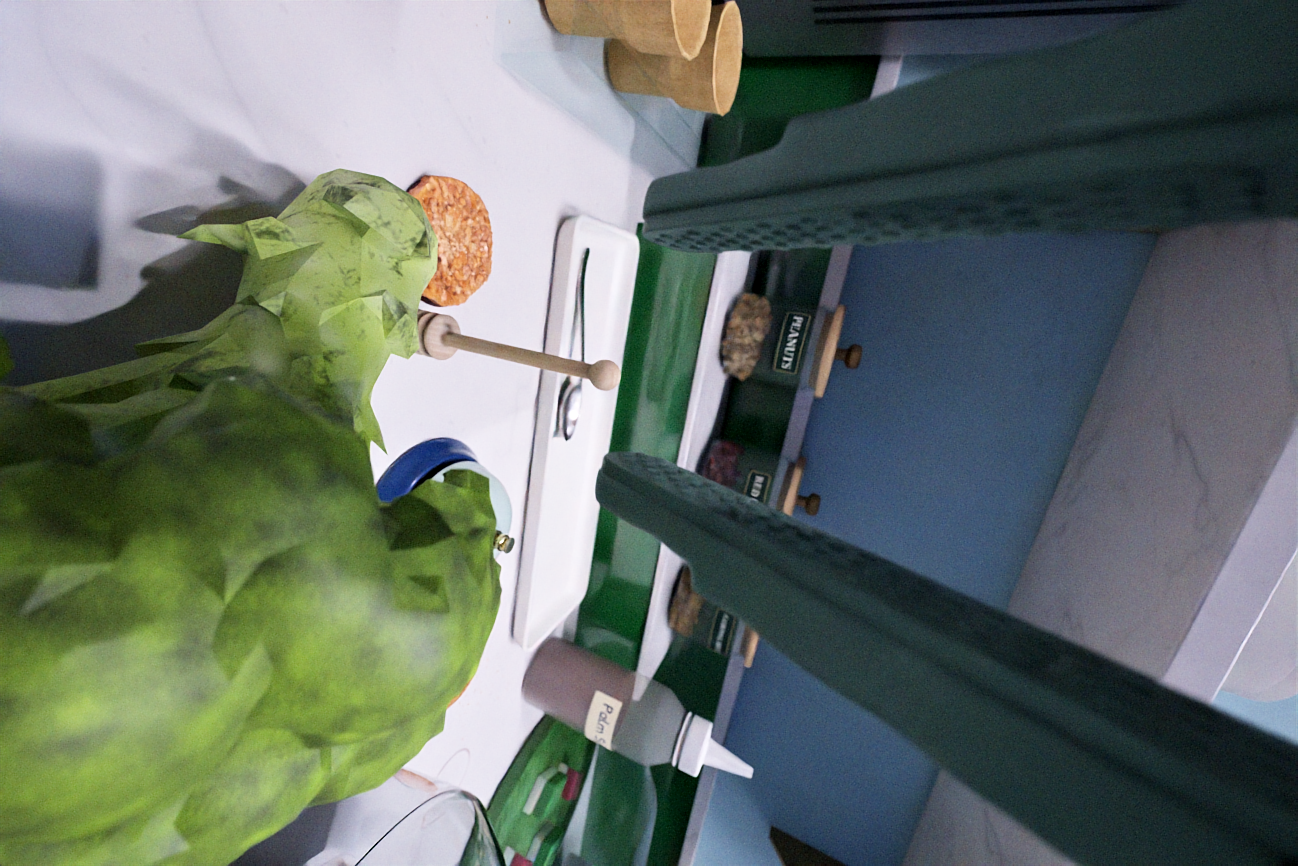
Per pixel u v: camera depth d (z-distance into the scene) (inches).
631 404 17.61
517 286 11.57
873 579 2.60
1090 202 2.02
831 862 24.23
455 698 12.54
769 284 20.26
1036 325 17.65
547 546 15.94
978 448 19.01
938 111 2.22
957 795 19.32
